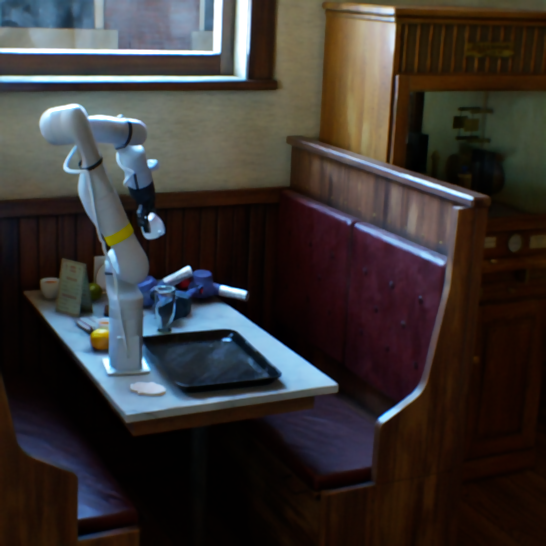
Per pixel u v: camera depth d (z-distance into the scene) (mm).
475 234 2942
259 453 3322
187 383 2839
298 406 2923
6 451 2497
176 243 3816
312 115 3933
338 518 2978
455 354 3017
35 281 3622
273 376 2842
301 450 3121
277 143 3898
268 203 3939
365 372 3414
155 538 3531
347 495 2972
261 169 3896
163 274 3824
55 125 2616
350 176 3529
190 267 3864
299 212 3749
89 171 2673
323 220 3594
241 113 3806
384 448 2988
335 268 3543
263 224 3951
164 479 3944
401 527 3088
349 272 3480
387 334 3276
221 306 3520
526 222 3840
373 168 3346
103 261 3590
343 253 3487
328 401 3492
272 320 4070
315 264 3669
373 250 3314
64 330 3219
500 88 3644
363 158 3454
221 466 3615
